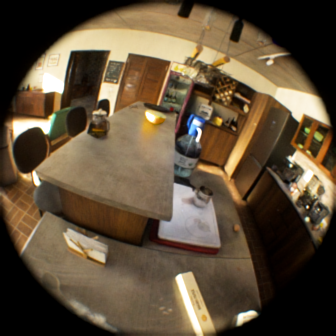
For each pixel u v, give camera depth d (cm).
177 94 326.4
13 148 54.3
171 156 83.9
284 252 137.9
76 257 45.2
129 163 66.1
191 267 58.0
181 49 269.6
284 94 261.0
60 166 49.4
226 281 53.7
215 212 94.5
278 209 183.0
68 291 31.9
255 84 295.1
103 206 51.0
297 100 215.4
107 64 291.0
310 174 173.6
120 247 57.2
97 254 43.9
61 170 48.0
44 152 84.7
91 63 647.1
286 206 168.0
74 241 42.4
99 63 652.8
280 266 132.0
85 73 679.3
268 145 235.1
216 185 123.2
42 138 80.1
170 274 52.9
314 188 159.1
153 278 49.5
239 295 46.9
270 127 234.9
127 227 56.4
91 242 44.4
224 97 299.4
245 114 304.1
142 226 55.2
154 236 65.3
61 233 50.5
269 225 190.8
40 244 40.9
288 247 135.0
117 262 50.9
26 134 63.3
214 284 51.8
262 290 121.7
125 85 324.4
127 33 244.7
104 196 46.2
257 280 136.4
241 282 53.5
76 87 557.6
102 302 34.2
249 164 287.4
